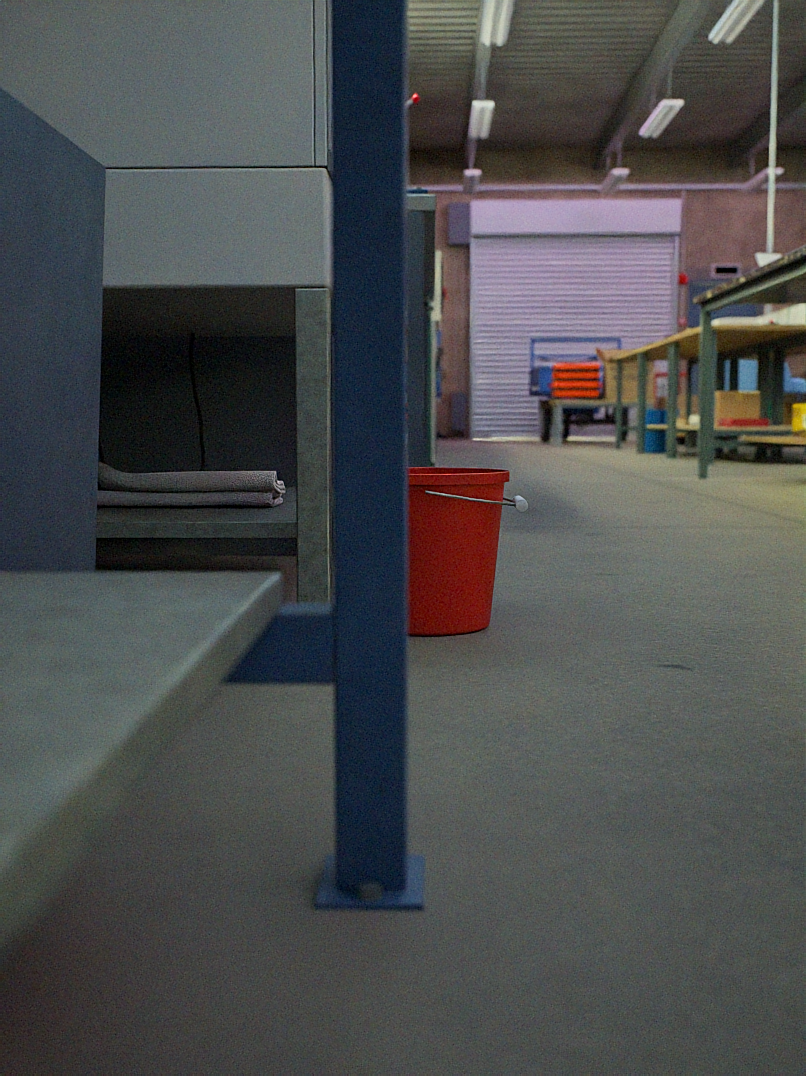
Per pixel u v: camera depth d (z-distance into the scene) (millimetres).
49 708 380
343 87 670
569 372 12546
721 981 604
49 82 1486
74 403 1111
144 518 1625
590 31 11660
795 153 16621
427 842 803
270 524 1568
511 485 5115
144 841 805
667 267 16775
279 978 606
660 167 16683
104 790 329
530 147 16637
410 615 1552
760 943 648
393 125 671
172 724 414
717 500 4160
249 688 1263
